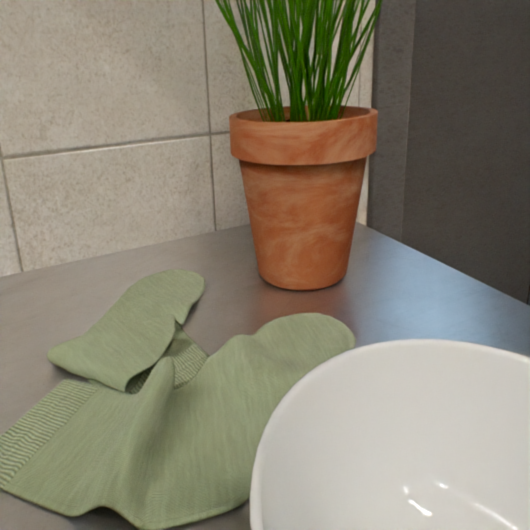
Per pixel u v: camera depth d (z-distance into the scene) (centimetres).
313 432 18.3
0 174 48.6
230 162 60.4
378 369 20.1
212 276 47.3
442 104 113.9
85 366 31.3
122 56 51.4
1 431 28.1
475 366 19.8
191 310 40.9
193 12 53.8
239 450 25.6
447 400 20.2
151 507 22.4
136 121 53.7
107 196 54.2
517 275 146.1
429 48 107.8
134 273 48.8
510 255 141.8
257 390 29.4
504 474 19.3
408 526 19.7
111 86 51.6
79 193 52.7
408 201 116.4
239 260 50.8
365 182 71.7
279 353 33.8
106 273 49.1
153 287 44.9
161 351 31.9
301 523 17.1
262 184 40.4
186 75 55.1
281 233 41.3
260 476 14.0
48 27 47.5
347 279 45.3
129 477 22.1
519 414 18.9
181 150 57.0
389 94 67.8
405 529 19.6
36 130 49.2
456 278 44.5
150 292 43.9
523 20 120.0
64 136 50.6
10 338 37.9
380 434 20.3
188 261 51.1
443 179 120.3
